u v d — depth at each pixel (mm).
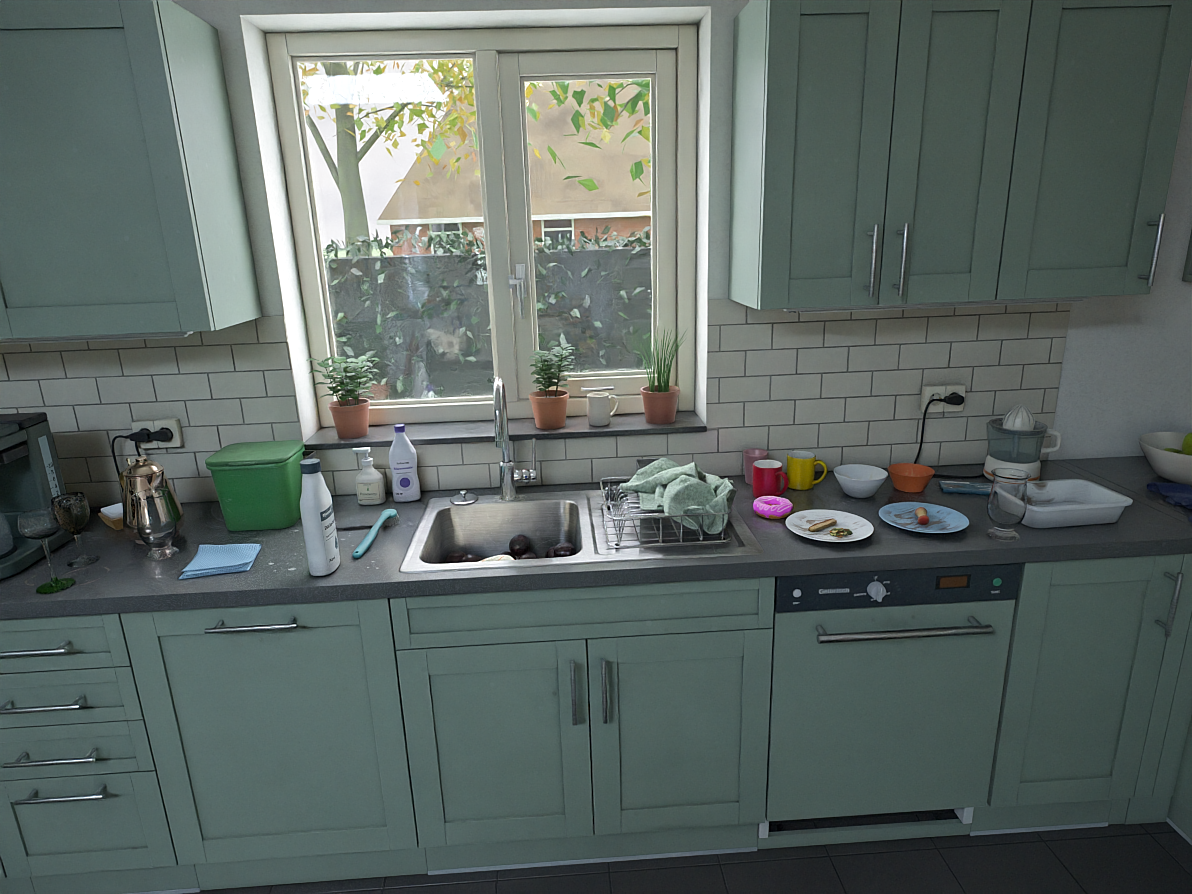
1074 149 1785
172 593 1657
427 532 1941
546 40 2091
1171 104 1761
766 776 1910
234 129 1960
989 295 1864
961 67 1719
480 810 1898
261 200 2012
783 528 1897
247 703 1773
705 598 1765
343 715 1798
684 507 1834
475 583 1689
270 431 2183
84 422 2144
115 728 1763
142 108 1638
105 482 2197
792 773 1918
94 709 1746
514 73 2130
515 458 2249
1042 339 2239
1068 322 2229
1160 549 1766
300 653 1744
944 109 1742
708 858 2036
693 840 2035
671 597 1759
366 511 2111
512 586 1697
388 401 2381
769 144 1734
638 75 2166
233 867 1972
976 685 1875
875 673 1848
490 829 1907
